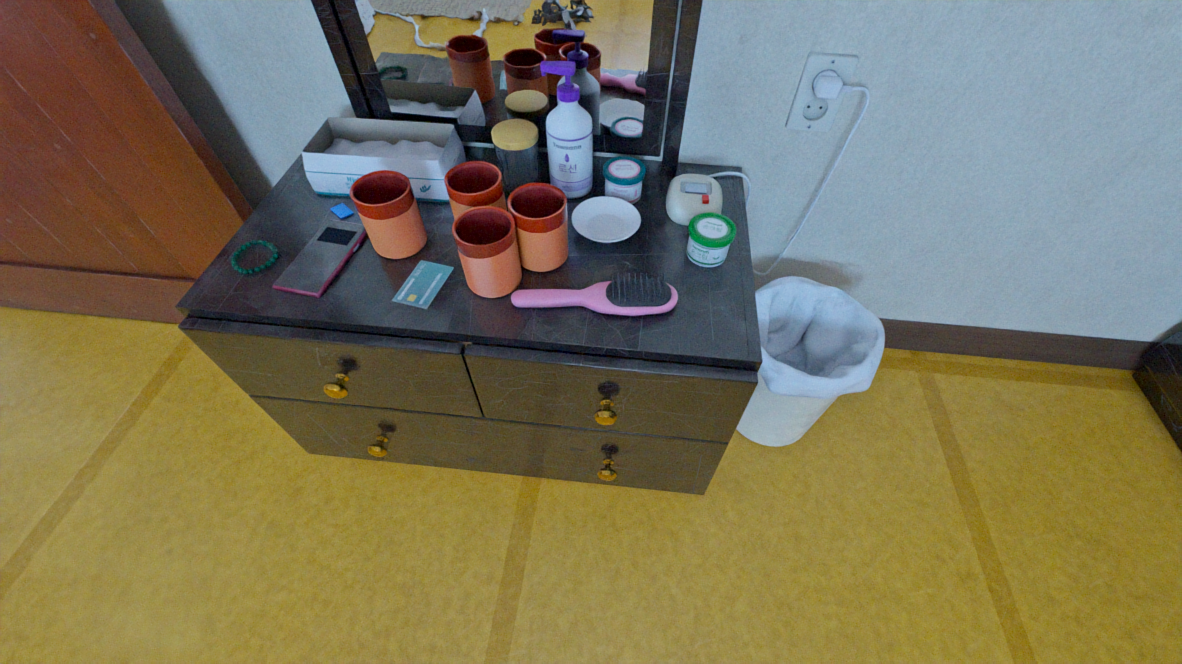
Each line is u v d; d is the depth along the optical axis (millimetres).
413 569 949
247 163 1043
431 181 819
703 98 843
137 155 890
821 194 963
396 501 1025
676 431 797
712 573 955
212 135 998
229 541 973
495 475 1062
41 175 950
